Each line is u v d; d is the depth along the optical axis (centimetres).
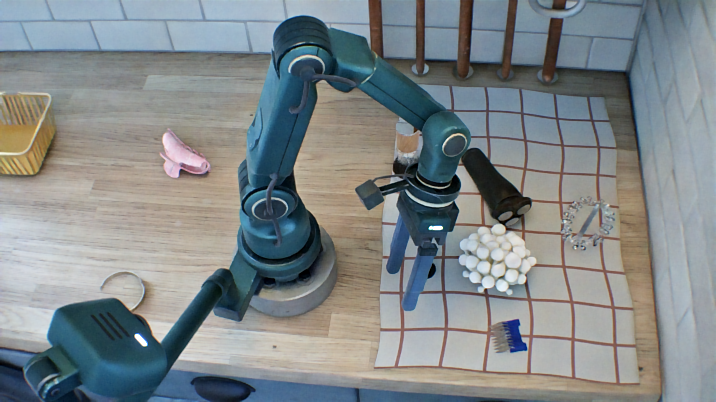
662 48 116.9
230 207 126.9
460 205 124.5
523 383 105.9
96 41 150.2
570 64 140.8
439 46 141.6
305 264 109.0
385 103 90.8
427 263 99.7
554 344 109.0
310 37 82.5
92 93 144.9
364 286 116.8
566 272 116.0
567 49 138.1
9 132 139.8
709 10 93.3
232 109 139.9
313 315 114.3
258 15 140.8
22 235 125.8
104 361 59.0
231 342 112.3
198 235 123.9
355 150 132.6
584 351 108.0
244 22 142.6
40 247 124.1
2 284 120.1
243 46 147.3
